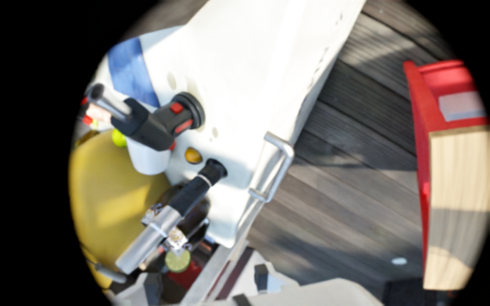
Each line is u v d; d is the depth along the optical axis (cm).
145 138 14.7
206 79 17.5
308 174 95.0
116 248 28.3
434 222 26.6
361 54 52.5
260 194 29.5
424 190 56.8
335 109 67.7
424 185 55.7
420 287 109.6
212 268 58.0
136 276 107.8
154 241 18.6
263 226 157.7
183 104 19.0
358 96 61.2
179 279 170.2
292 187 107.3
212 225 45.5
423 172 53.1
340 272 156.9
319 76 43.9
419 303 102.0
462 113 31.1
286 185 108.4
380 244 108.7
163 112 17.5
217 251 61.6
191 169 30.8
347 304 10.4
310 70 30.6
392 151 68.7
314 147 82.6
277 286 13.9
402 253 105.8
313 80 39.0
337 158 81.4
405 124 60.3
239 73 15.7
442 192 22.9
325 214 111.5
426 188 56.0
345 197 95.0
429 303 102.1
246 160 23.2
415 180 72.1
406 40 44.9
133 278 101.3
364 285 156.3
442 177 21.7
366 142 70.9
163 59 17.8
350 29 49.2
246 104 17.6
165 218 19.8
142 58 18.4
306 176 96.6
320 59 32.6
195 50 15.7
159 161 25.3
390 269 122.7
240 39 13.6
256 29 12.7
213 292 156.8
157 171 26.9
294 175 99.8
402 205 83.1
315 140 80.0
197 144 25.3
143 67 19.0
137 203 31.6
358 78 57.4
